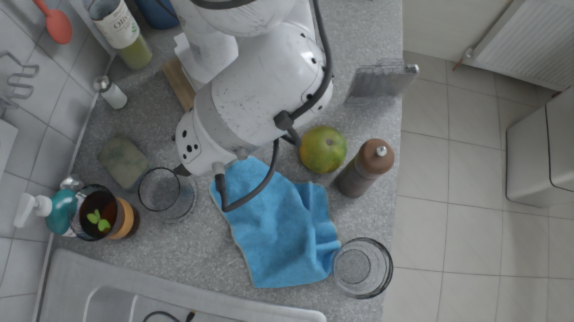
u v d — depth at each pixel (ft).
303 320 1.531
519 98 5.346
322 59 0.791
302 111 0.760
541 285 4.221
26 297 1.420
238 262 1.634
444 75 5.462
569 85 4.707
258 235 1.609
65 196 1.442
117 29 1.613
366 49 2.069
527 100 5.337
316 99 0.753
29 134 1.394
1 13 1.072
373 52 2.062
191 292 1.566
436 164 4.915
